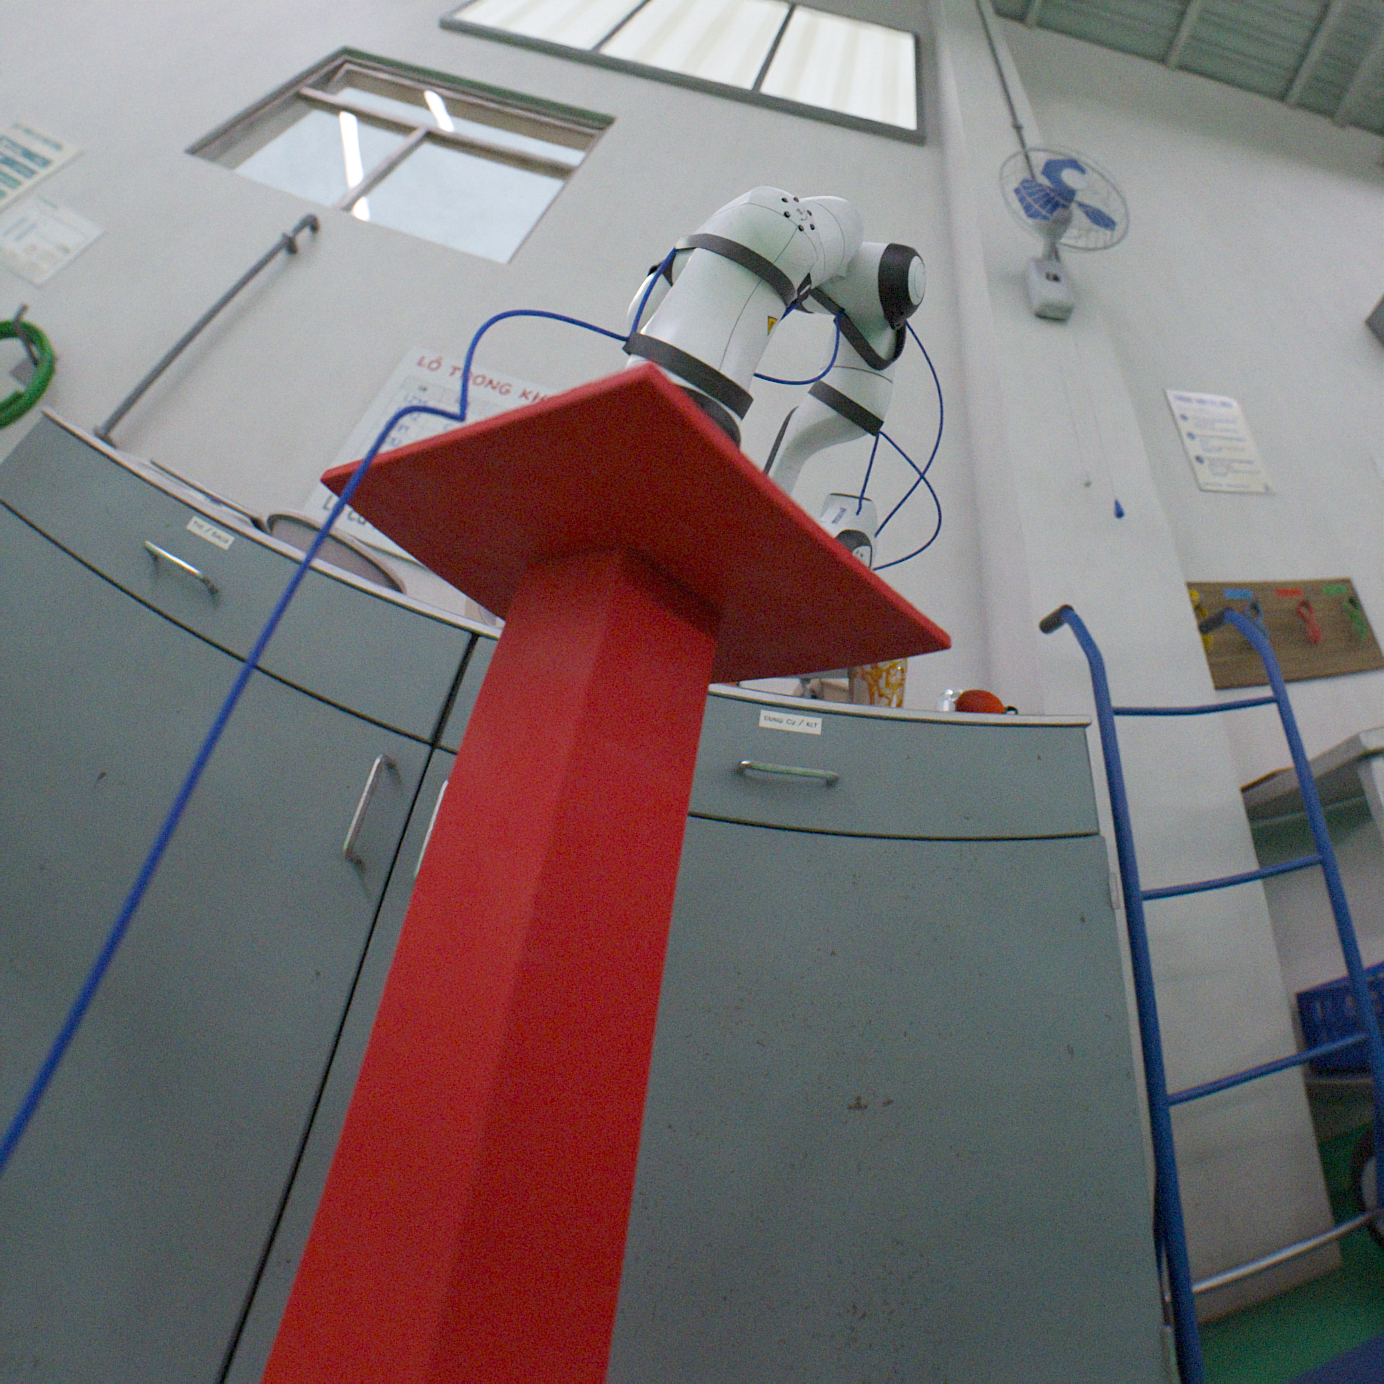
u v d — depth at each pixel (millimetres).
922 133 3343
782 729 632
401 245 1860
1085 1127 274
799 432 944
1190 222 3389
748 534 370
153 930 203
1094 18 5693
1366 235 3868
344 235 1804
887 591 409
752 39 3882
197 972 197
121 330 1201
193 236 1550
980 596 1451
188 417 1132
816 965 410
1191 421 2129
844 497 933
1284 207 3883
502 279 1892
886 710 679
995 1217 199
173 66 2135
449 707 545
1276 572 1641
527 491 362
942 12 4481
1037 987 411
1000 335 1926
